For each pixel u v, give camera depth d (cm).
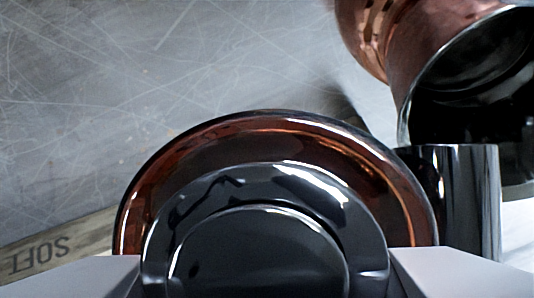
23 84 31.8
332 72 33.5
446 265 8.4
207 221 6.8
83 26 30.5
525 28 29.4
